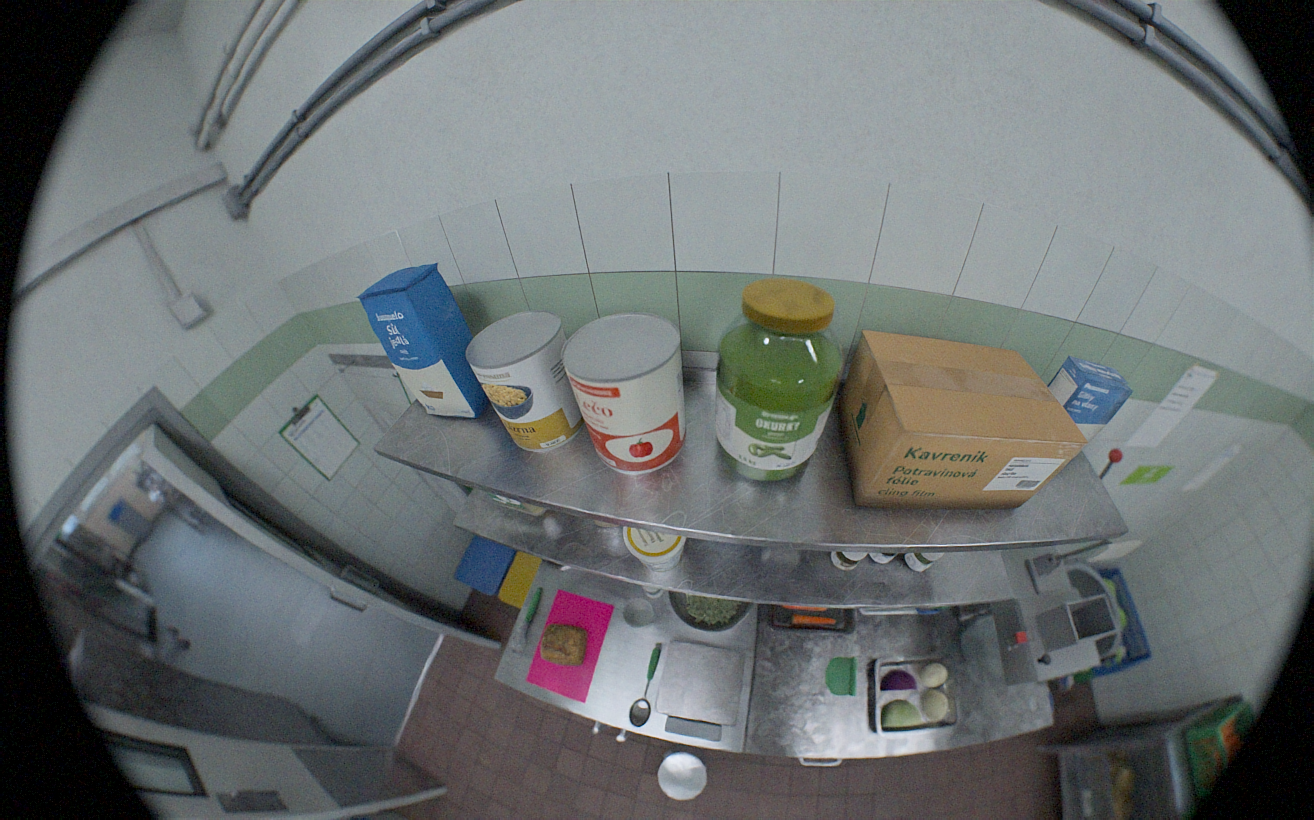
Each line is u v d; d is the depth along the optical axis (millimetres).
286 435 776
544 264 519
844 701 726
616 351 388
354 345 825
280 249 592
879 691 700
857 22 211
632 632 981
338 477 1004
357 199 466
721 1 228
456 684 1341
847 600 561
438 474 489
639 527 415
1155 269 212
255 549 1783
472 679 1379
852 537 357
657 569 632
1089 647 382
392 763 820
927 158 292
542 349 412
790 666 845
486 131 371
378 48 262
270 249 598
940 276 385
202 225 383
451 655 1473
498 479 465
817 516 386
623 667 889
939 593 523
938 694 634
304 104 294
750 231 421
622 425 392
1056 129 194
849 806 797
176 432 377
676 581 639
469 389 539
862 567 608
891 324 459
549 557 690
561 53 290
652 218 436
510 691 1353
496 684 1375
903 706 634
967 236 334
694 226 433
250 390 637
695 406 558
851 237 390
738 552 677
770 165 357
